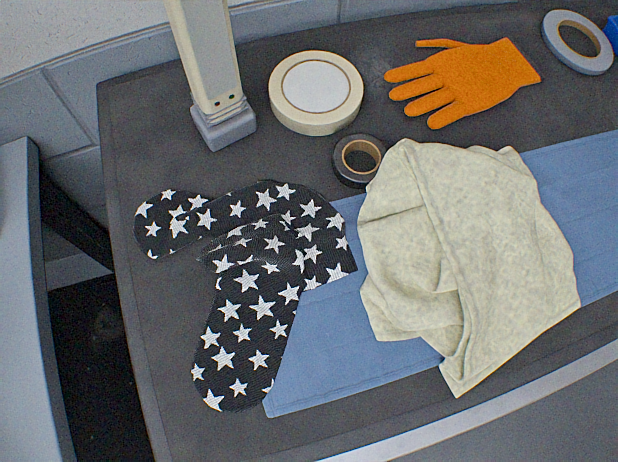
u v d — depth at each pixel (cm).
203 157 48.9
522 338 41.1
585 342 42.8
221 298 43.4
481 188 42.7
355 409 40.3
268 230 43.4
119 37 50.1
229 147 49.3
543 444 126.7
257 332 42.3
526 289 41.6
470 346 39.2
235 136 48.3
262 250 41.3
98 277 123.4
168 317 43.0
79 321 117.0
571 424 128.7
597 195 48.2
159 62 56.6
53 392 48.8
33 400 46.9
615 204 47.8
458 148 45.4
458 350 39.3
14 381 47.5
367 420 40.0
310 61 50.7
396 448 43.5
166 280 44.2
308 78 49.9
